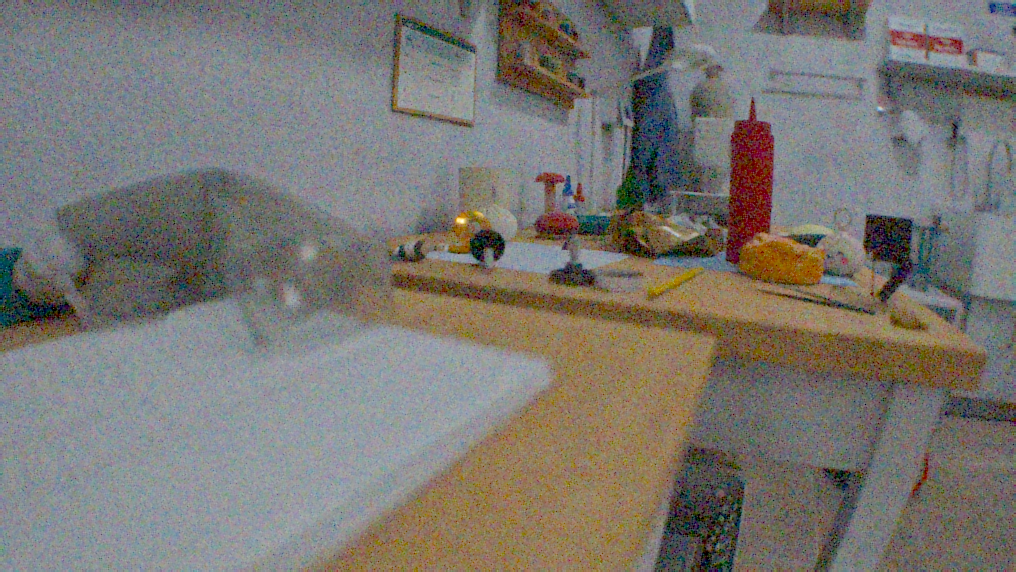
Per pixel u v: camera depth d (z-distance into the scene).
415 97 0.702
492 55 0.886
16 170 0.244
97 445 0.097
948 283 1.621
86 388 0.128
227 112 0.431
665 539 0.906
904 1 1.671
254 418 0.128
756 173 0.500
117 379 0.140
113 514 0.072
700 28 2.228
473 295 0.391
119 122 0.323
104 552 0.061
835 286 0.402
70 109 0.277
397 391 0.153
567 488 0.121
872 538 0.284
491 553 0.095
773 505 1.139
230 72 0.422
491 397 0.152
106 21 0.284
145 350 0.172
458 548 0.096
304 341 0.197
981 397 1.416
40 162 0.262
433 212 0.800
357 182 0.633
